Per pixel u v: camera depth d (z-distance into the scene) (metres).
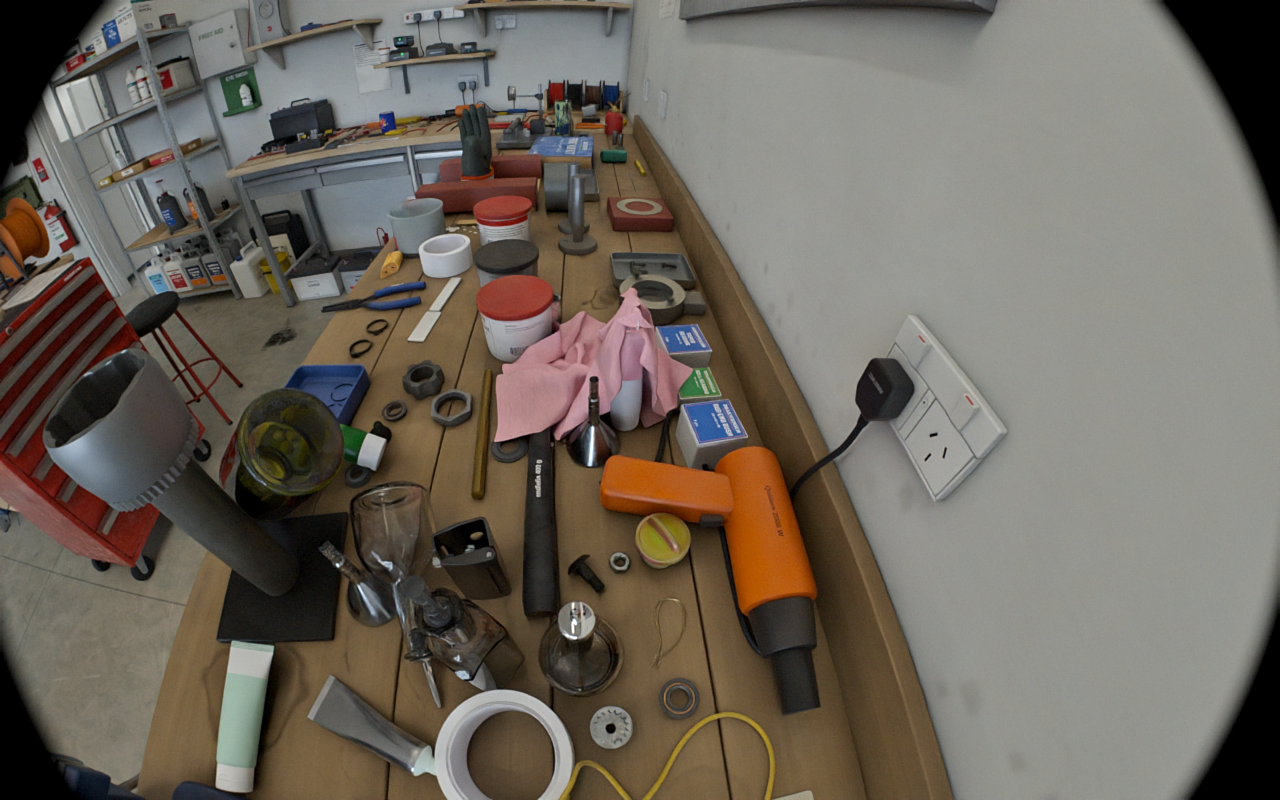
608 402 0.460
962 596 0.230
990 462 0.216
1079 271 0.148
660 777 0.274
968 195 0.214
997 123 0.178
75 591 0.869
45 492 0.605
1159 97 0.082
